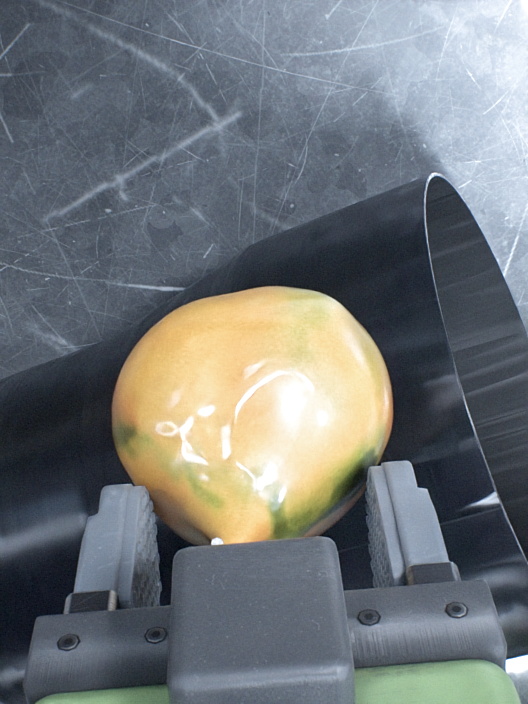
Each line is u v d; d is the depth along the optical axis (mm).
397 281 350
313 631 191
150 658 218
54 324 523
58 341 527
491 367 503
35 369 459
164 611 229
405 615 223
